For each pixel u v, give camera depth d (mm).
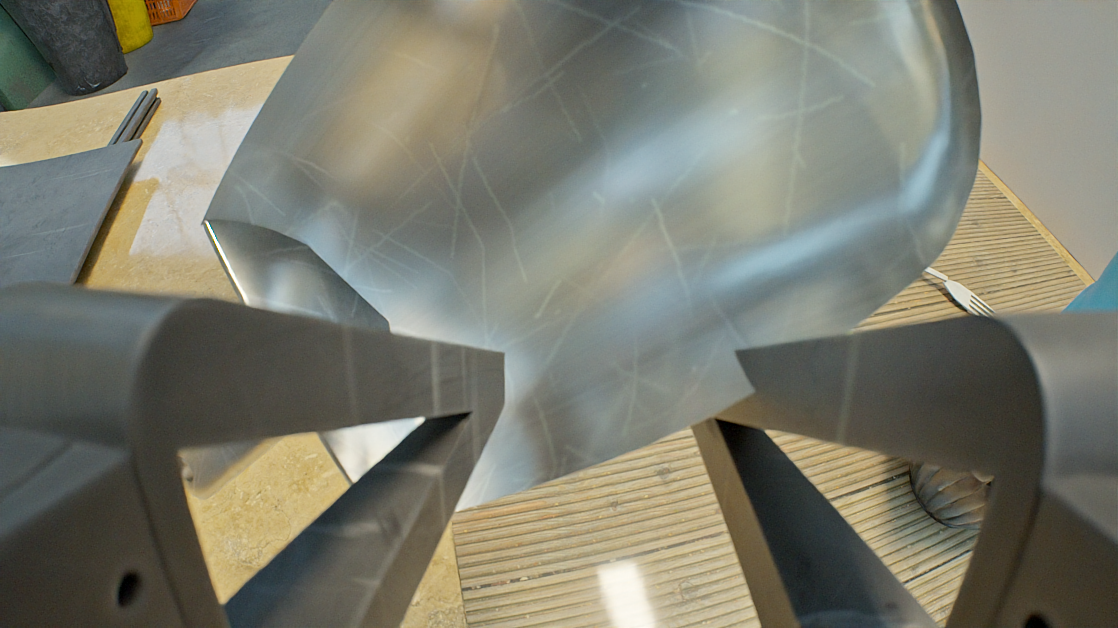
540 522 280
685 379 78
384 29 83
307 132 98
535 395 101
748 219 82
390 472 73
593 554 270
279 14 2536
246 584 54
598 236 97
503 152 100
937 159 66
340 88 91
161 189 442
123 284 366
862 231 71
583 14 83
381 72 91
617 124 92
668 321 87
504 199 106
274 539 262
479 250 114
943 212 64
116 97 561
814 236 75
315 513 275
